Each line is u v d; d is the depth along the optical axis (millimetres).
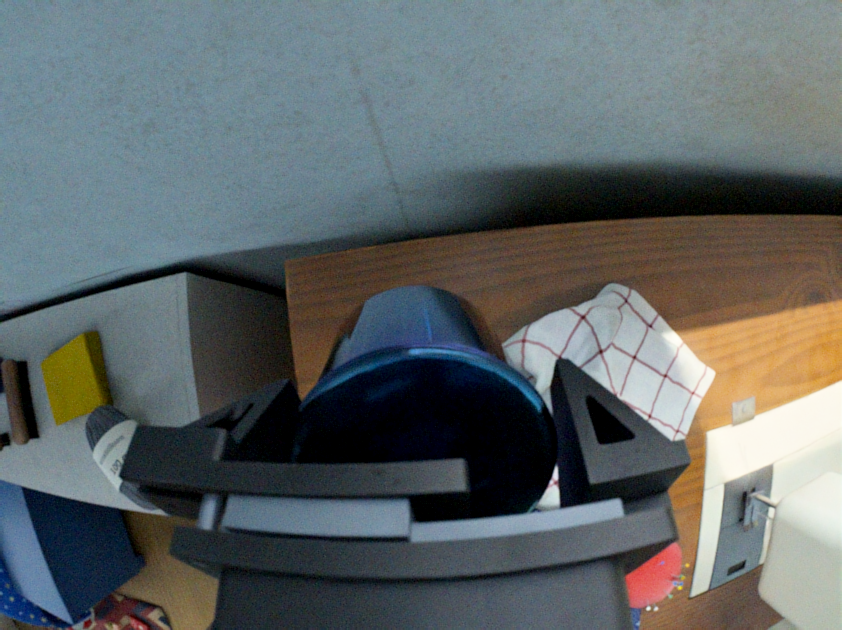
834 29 87
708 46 145
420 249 304
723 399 283
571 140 280
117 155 195
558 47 166
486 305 299
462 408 113
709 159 307
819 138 219
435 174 334
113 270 439
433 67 183
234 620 60
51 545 699
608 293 289
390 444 116
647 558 70
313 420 113
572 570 62
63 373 445
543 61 180
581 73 190
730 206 476
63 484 470
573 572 62
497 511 127
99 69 118
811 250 279
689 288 289
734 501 277
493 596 61
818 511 152
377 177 325
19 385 454
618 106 225
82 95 129
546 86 205
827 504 151
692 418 279
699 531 280
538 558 62
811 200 419
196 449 86
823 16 83
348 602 63
